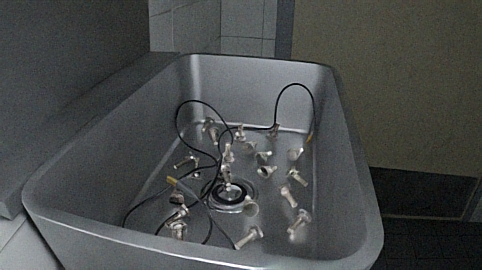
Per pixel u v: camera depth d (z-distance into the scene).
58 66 0.310
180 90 0.530
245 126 0.571
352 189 0.247
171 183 0.396
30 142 0.263
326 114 0.469
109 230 0.179
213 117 0.577
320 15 1.011
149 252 0.173
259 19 1.054
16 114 0.253
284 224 0.366
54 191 0.237
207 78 0.547
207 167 0.431
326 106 0.482
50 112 0.309
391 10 0.952
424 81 1.050
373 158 1.245
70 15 0.311
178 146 0.508
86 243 0.184
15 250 0.266
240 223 0.365
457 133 1.119
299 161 0.483
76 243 0.188
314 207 0.391
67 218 0.183
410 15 0.944
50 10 0.273
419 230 1.306
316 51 1.077
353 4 0.970
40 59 0.277
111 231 0.179
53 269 0.336
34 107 0.280
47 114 0.304
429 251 1.187
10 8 0.212
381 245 0.176
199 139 0.529
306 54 1.089
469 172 1.192
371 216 0.199
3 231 0.249
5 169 0.222
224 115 0.572
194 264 0.171
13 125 0.250
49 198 0.229
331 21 1.015
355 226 0.216
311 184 0.434
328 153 0.394
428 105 1.091
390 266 1.136
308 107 0.540
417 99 1.089
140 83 0.401
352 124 0.317
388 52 1.028
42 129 0.287
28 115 0.272
